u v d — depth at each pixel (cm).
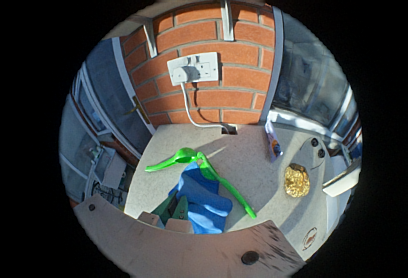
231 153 25.0
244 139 27.9
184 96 23.5
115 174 66.0
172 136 31.2
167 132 33.0
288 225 9.5
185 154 18.8
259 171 20.8
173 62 15.4
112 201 70.8
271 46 8.2
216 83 21.5
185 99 24.4
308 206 10.0
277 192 16.3
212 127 32.4
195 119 33.7
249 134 29.1
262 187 18.0
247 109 27.7
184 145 28.1
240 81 19.9
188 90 24.2
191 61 15.6
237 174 21.1
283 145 25.0
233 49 12.4
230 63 16.2
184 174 19.4
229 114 30.2
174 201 7.0
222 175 21.3
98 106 26.0
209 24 6.3
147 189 19.1
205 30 8.1
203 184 19.7
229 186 16.5
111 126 48.9
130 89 25.6
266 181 18.8
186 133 31.5
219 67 17.6
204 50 13.4
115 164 68.2
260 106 25.2
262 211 14.3
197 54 13.9
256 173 20.6
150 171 22.5
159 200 17.5
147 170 21.3
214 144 27.5
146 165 24.1
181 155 18.6
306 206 10.4
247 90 22.1
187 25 6.2
